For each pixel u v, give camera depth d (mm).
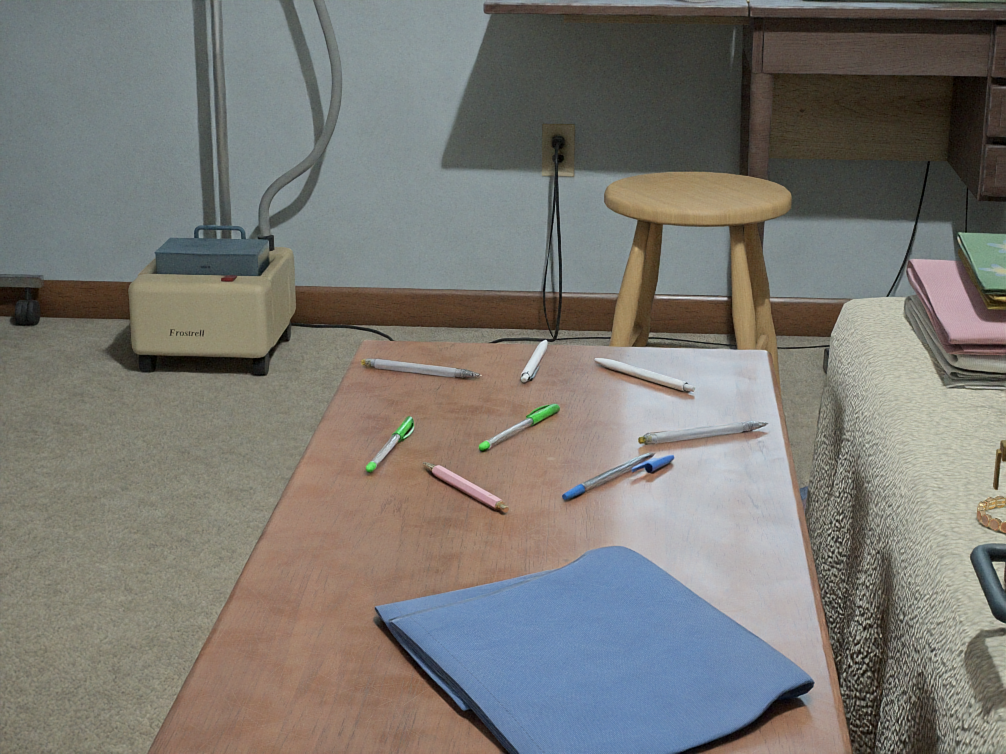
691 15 3370
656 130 3912
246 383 3690
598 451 1758
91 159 4027
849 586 1883
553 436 1798
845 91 3806
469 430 1814
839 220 3941
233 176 4014
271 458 3285
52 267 4111
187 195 4035
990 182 3442
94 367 3785
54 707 2404
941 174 3894
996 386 1804
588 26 3855
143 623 2641
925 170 3894
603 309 4030
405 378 1970
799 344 3960
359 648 1359
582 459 1737
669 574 1444
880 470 1709
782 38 3409
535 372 1979
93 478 3191
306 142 3978
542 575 1443
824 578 1969
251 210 4035
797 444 3364
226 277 3686
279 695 1289
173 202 4043
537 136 3935
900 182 3906
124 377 3728
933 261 2027
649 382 1960
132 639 2593
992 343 1787
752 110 3464
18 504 3076
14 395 3613
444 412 1865
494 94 3914
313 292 4070
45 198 4062
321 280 4072
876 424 1786
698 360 2035
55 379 3711
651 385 1950
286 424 3462
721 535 1564
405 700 1282
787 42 3410
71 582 2777
